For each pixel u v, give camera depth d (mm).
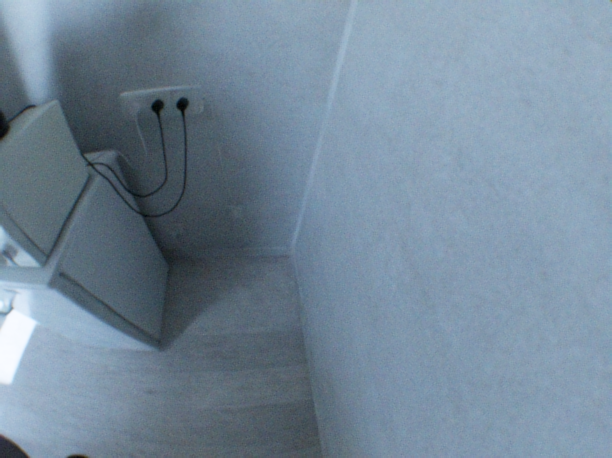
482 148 229
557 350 125
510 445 138
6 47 251
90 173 588
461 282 277
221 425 863
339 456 659
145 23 422
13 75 338
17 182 278
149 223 1098
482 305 237
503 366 189
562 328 125
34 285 350
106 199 640
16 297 400
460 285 278
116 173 697
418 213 371
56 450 513
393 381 419
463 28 200
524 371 158
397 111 398
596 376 74
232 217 1105
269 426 895
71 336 759
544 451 92
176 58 536
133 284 826
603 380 65
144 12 395
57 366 800
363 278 578
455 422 238
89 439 634
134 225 863
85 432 649
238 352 1103
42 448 478
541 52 112
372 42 435
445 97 274
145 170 842
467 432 211
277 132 818
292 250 1440
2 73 305
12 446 214
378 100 458
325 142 823
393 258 449
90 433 656
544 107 134
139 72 536
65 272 431
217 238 1285
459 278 281
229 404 934
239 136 807
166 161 832
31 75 379
